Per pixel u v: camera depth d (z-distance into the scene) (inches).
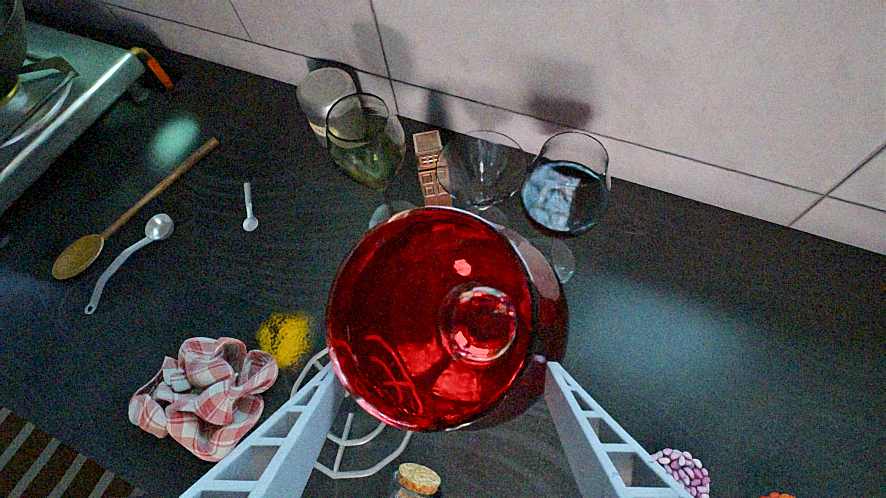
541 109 24.06
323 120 26.14
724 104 19.46
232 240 25.98
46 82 27.84
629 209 25.29
